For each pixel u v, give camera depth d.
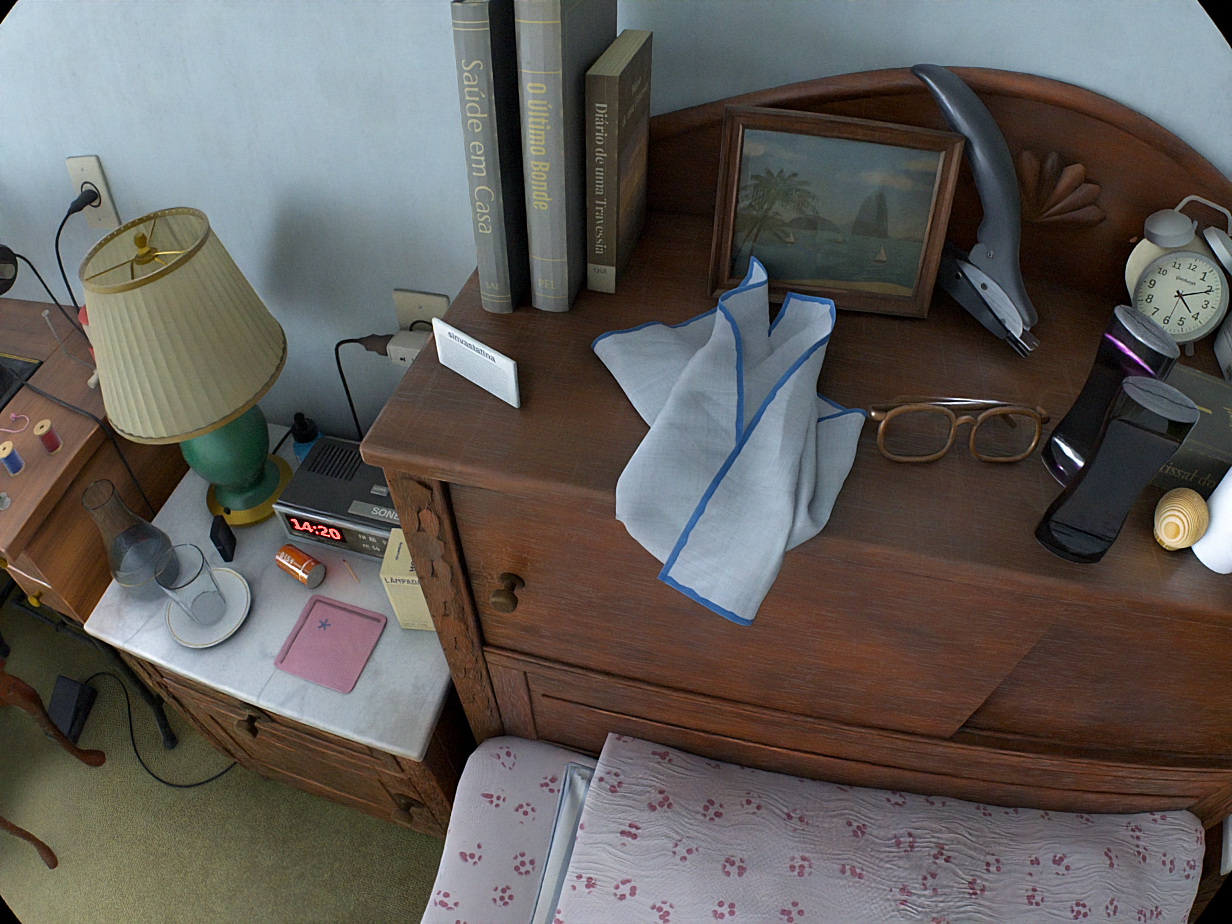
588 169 0.528
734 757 0.735
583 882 0.635
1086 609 0.472
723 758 0.743
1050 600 0.452
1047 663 0.529
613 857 0.644
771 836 0.658
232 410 0.779
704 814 0.674
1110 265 0.598
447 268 0.847
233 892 1.140
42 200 0.916
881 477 0.469
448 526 0.551
